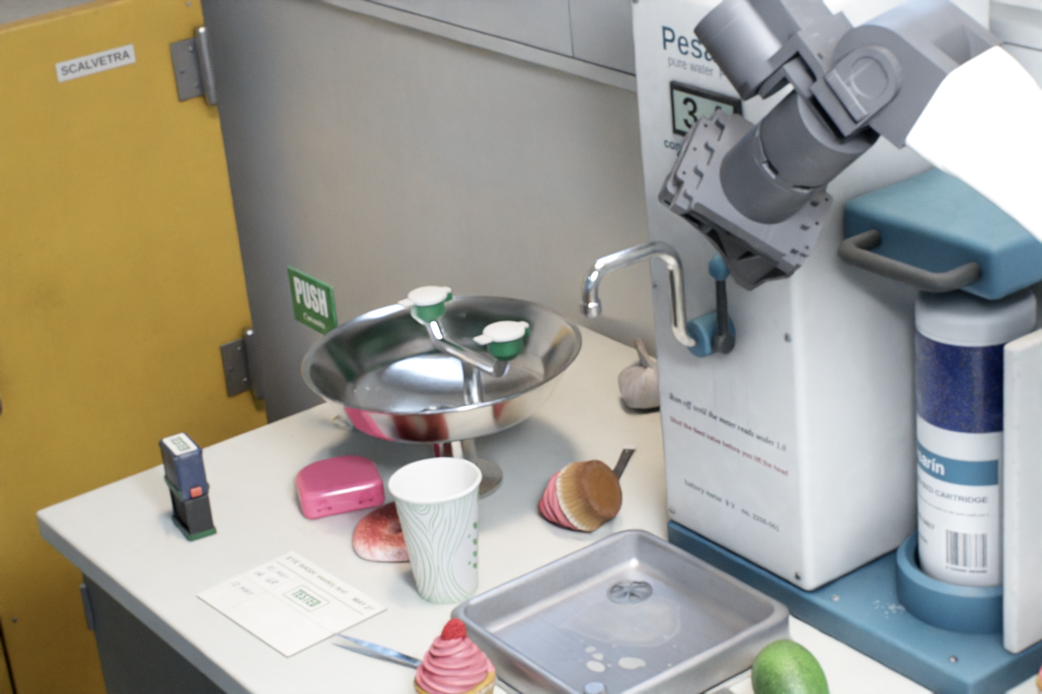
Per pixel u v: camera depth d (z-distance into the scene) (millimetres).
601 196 2257
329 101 2696
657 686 1597
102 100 2706
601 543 1801
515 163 2377
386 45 2532
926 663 1599
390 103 2568
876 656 1648
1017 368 1491
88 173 2724
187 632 1798
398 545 1867
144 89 2737
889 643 1629
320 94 2710
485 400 1987
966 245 1486
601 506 1867
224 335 2918
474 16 2268
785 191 1253
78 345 2786
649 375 2095
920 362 1584
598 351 2260
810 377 1623
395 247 2674
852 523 1703
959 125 1139
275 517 1978
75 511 2029
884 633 1636
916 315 1578
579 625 1739
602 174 2242
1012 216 1149
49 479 2817
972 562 1617
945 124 1142
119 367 2833
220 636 1786
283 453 2103
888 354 1670
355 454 2085
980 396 1557
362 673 1711
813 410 1636
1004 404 1512
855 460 1683
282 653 1747
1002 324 1535
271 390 3133
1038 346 1498
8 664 2871
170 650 1928
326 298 2047
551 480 1887
